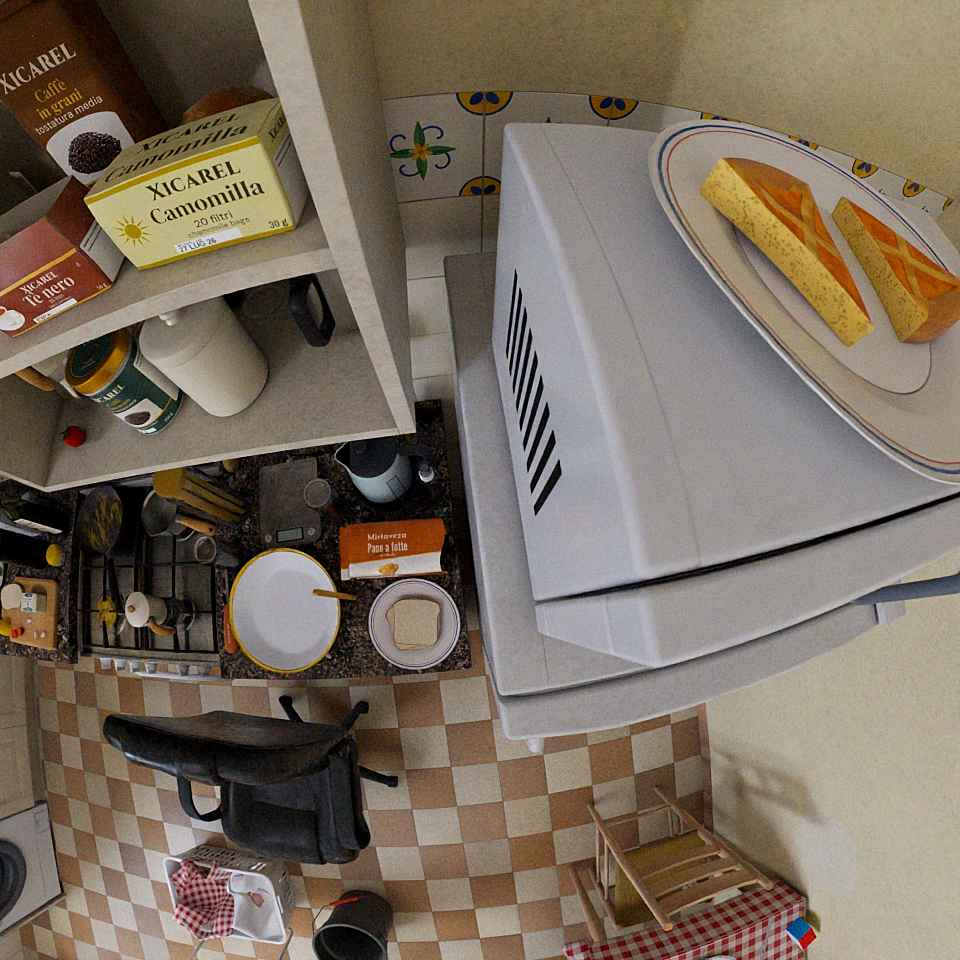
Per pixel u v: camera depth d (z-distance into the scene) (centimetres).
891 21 18.0
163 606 81.4
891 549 12.4
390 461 80.2
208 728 84.2
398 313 37.8
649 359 14.5
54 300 19.7
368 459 79.8
